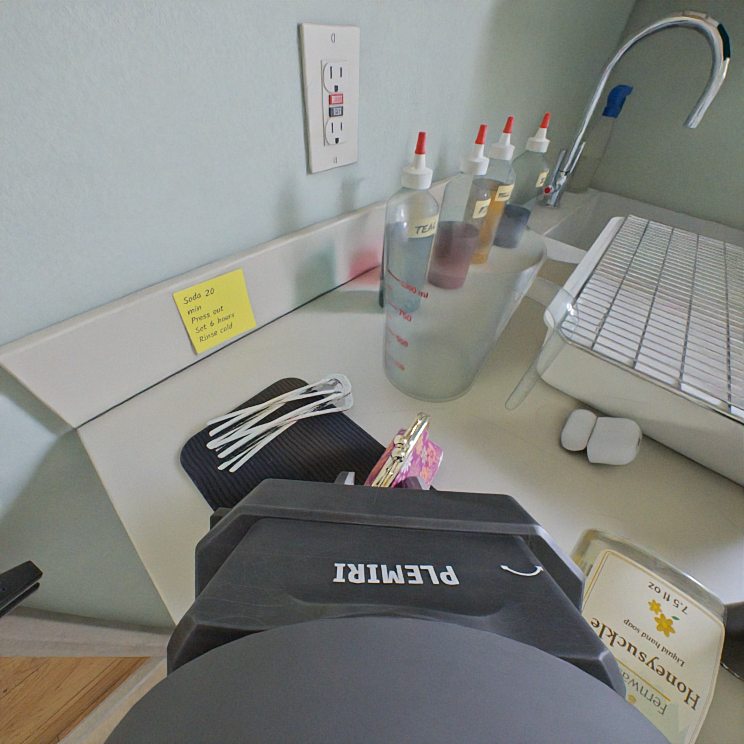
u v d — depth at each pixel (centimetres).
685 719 12.5
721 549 22.1
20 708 72.8
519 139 63.7
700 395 22.6
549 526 23.1
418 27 32.8
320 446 26.8
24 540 30.6
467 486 25.1
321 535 8.5
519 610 6.1
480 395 31.6
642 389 25.7
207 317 31.2
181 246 27.6
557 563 8.9
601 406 29.7
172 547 21.3
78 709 73.4
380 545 8.2
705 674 13.2
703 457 25.9
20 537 30.2
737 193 74.7
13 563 31.0
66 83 17.7
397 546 8.2
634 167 85.5
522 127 61.9
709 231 80.3
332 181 35.7
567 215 76.3
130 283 26.1
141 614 53.8
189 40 20.6
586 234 99.6
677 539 22.6
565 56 59.3
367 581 6.8
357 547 8.0
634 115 80.1
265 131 27.5
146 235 25.1
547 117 42.0
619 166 87.6
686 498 24.8
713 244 40.8
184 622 5.6
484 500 10.6
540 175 45.3
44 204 19.7
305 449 26.5
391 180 42.7
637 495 24.9
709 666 13.3
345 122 32.0
